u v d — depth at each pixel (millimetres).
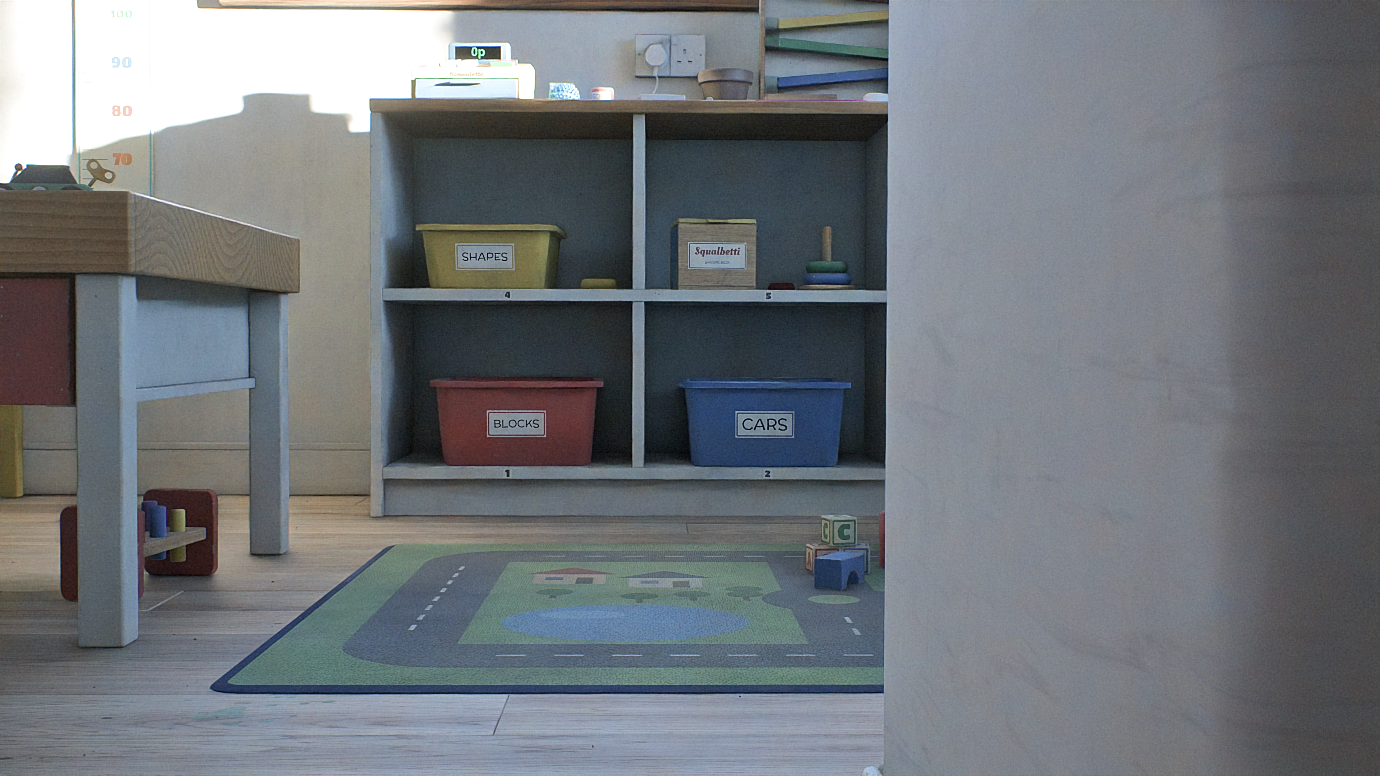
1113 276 410
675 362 3292
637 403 2920
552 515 2943
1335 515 323
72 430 3297
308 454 3293
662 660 1606
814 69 3197
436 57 3290
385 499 2935
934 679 667
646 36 3267
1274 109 322
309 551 2444
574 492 2943
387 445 2967
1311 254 321
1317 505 323
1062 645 460
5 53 3271
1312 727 324
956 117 623
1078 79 444
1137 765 388
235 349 2317
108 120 3275
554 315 3283
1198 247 346
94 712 1394
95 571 1678
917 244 714
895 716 774
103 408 1673
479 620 1829
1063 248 460
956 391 621
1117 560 406
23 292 1689
